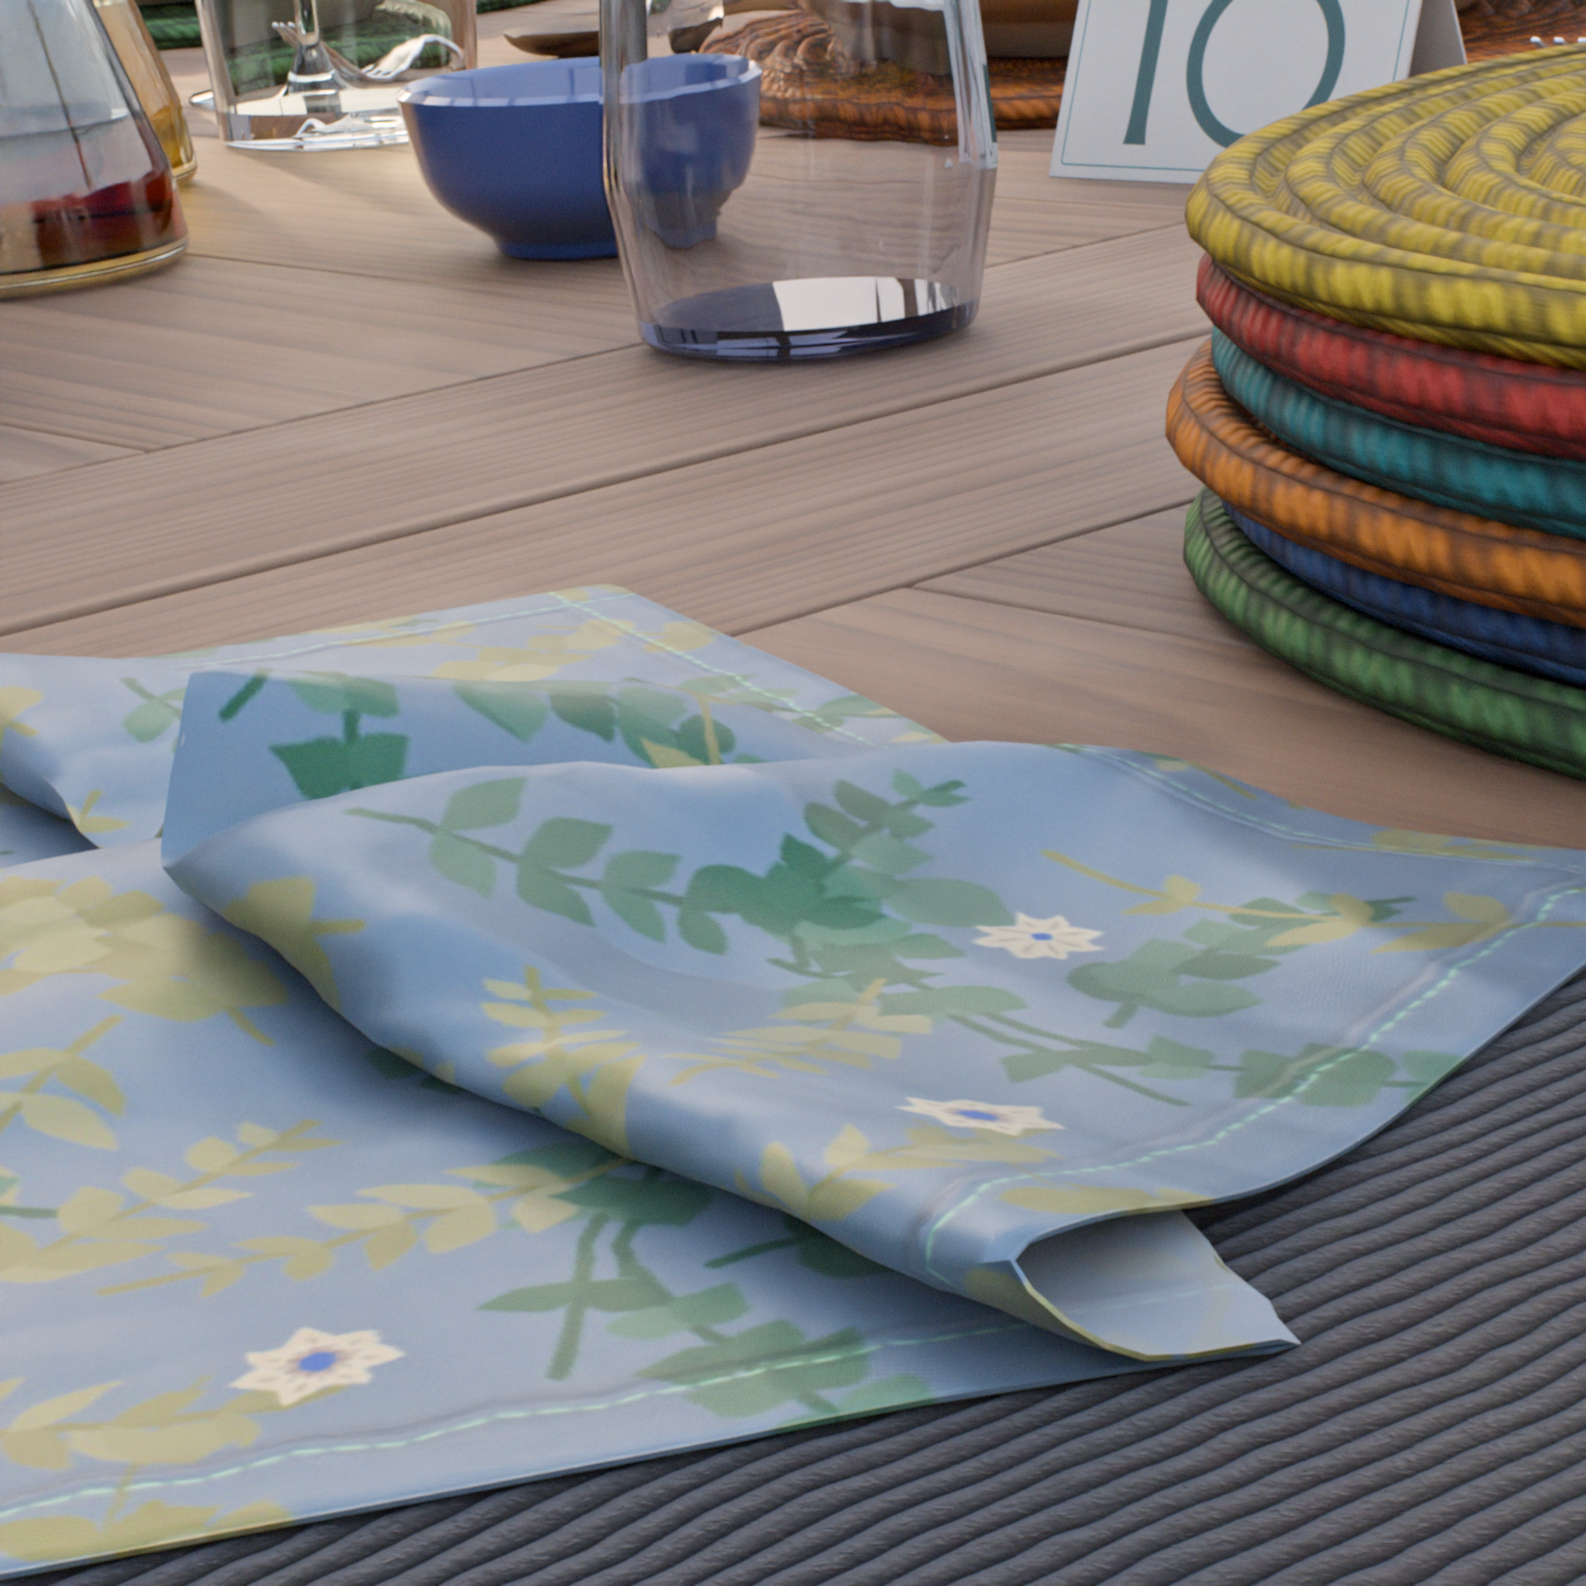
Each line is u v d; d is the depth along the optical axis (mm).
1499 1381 265
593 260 798
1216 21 844
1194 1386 267
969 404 624
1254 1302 275
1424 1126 310
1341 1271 284
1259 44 836
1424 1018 330
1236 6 841
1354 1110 311
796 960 348
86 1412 273
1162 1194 283
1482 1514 247
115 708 432
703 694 405
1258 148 513
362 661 484
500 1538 253
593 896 350
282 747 370
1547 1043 326
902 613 494
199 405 668
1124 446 584
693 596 510
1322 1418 262
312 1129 325
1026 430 600
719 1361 274
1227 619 480
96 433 649
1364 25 818
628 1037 318
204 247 853
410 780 362
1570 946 345
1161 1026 331
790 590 510
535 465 600
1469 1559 242
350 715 373
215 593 530
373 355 706
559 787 362
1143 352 657
